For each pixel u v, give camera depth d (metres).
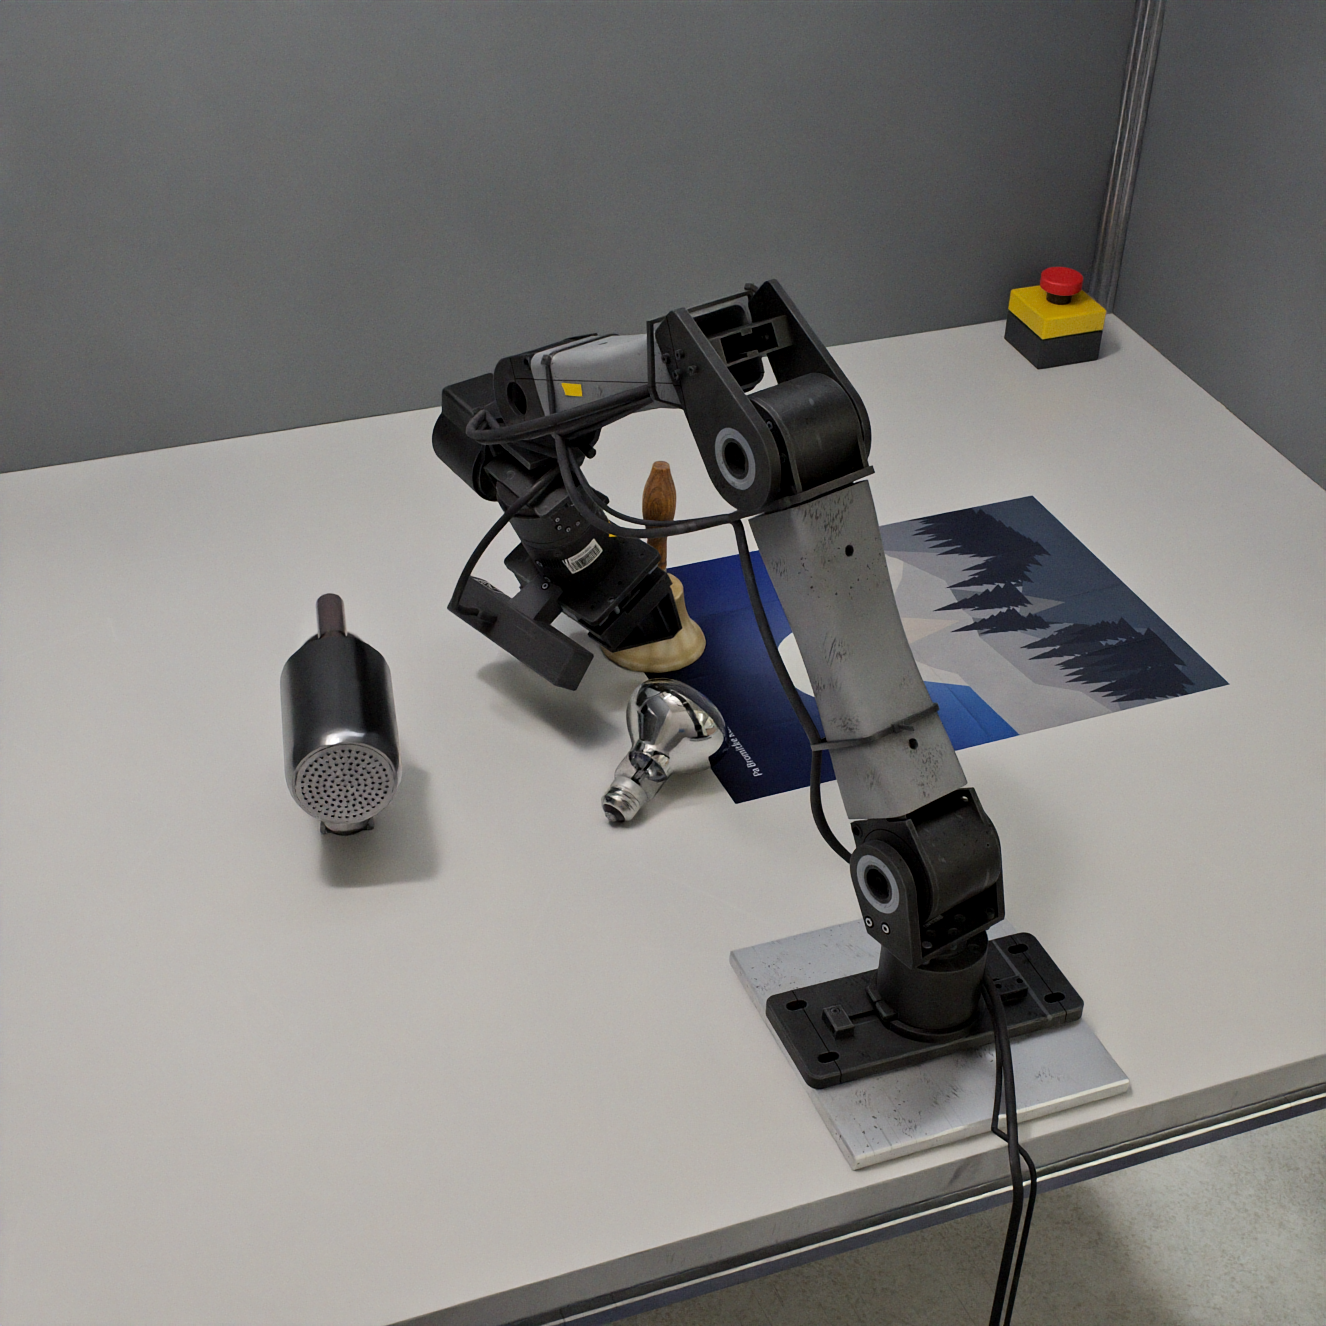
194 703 1.617
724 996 1.389
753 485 1.255
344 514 1.838
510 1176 1.263
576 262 1.962
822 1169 1.276
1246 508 1.902
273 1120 1.291
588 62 1.857
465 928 1.431
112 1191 1.243
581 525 1.526
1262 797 1.575
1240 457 1.974
